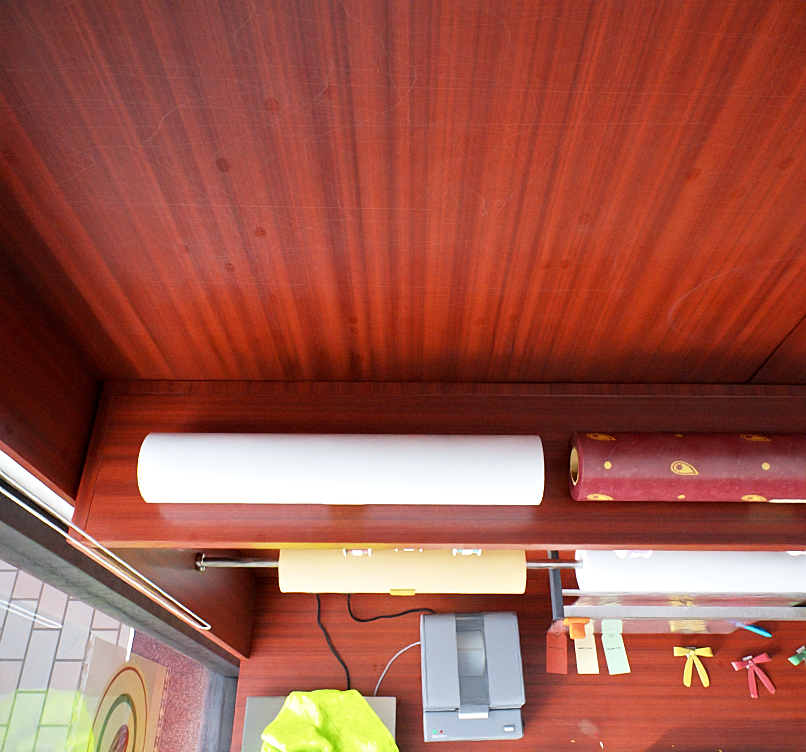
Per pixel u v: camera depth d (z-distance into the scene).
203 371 0.852
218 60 0.480
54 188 0.586
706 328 0.766
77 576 0.959
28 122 0.526
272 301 0.725
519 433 0.839
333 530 0.782
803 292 0.708
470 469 0.742
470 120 0.523
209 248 0.652
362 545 0.784
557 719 1.531
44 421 0.743
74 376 0.809
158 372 0.855
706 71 0.486
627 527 0.786
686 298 0.718
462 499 0.756
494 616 1.490
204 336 0.784
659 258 0.662
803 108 0.512
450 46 0.470
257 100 0.508
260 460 0.742
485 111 0.516
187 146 0.546
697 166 0.562
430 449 0.750
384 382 0.870
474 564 1.163
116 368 0.847
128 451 0.825
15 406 0.689
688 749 1.506
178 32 0.462
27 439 0.711
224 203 0.601
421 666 1.572
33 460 0.722
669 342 0.791
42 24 0.457
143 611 1.167
